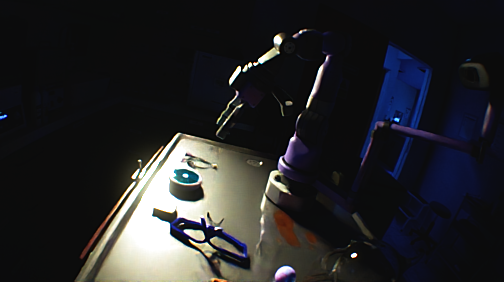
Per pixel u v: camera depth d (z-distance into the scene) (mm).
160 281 275
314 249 431
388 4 1933
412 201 2658
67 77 1146
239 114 429
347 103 2162
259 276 337
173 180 509
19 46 737
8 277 433
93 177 1290
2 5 541
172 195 489
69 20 1220
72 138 987
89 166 1220
